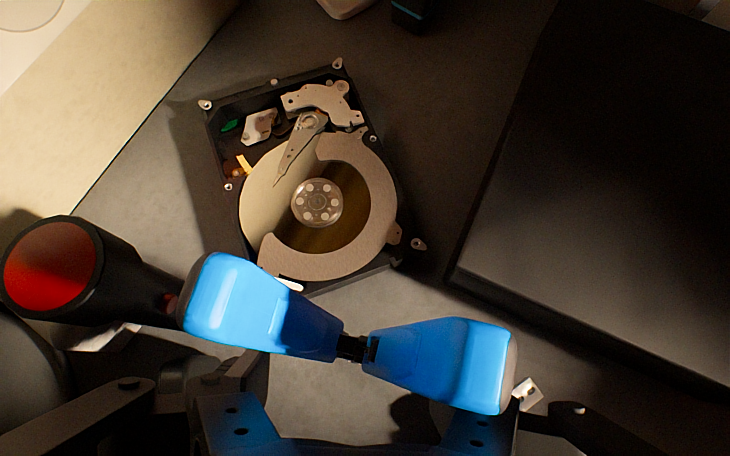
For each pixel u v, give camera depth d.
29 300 0.120
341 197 0.246
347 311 0.249
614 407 0.233
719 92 0.242
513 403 0.105
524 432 0.101
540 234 0.212
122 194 0.271
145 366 0.238
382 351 0.130
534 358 0.242
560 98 0.239
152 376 0.236
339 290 0.253
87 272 0.123
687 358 0.193
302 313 0.116
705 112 0.237
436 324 0.092
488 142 0.287
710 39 0.254
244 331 0.087
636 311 0.200
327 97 0.270
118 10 0.232
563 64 0.246
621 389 0.237
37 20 0.162
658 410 0.233
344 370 0.238
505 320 0.248
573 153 0.227
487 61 0.308
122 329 0.222
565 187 0.221
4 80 0.161
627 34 0.255
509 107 0.296
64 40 0.212
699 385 0.210
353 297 0.252
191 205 0.269
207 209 0.268
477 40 0.315
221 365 0.134
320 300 0.251
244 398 0.085
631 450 0.083
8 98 0.200
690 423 0.231
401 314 0.249
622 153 0.228
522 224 0.214
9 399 0.231
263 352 0.138
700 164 0.226
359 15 0.321
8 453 0.067
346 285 0.254
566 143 0.229
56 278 0.123
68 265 0.124
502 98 0.298
